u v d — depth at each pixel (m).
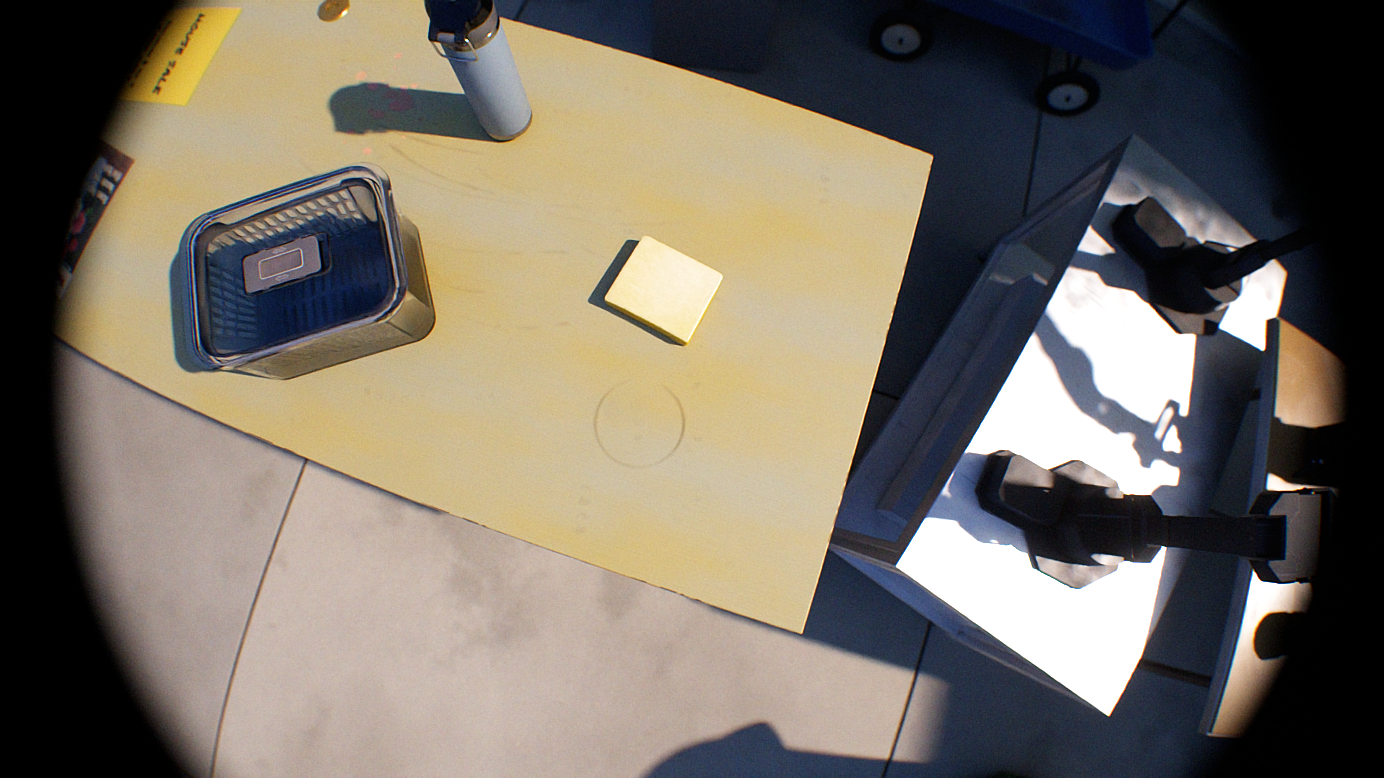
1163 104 1.847
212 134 0.815
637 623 1.440
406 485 0.743
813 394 0.798
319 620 1.388
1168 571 0.903
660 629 1.440
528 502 0.749
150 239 0.779
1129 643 0.878
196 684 1.327
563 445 0.765
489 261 0.804
